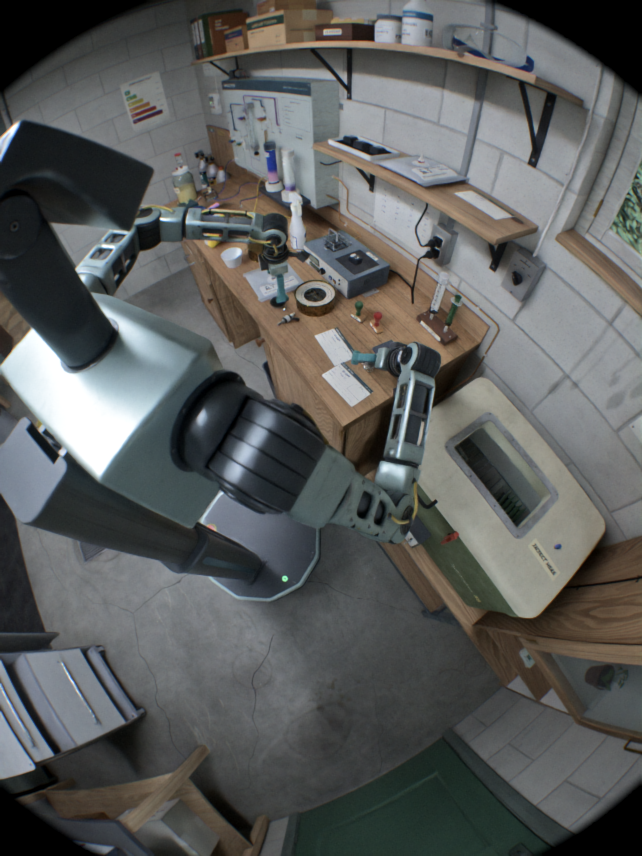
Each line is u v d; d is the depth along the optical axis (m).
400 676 1.270
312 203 1.091
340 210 1.148
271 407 0.317
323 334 0.952
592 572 0.752
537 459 0.741
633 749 0.314
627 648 0.374
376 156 0.668
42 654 0.874
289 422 0.303
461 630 1.343
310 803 0.978
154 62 0.963
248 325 1.967
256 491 0.295
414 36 0.313
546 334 0.716
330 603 1.429
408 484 0.579
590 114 0.260
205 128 1.598
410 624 1.373
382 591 1.445
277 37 0.477
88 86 0.861
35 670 0.773
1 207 0.128
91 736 0.747
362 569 1.492
